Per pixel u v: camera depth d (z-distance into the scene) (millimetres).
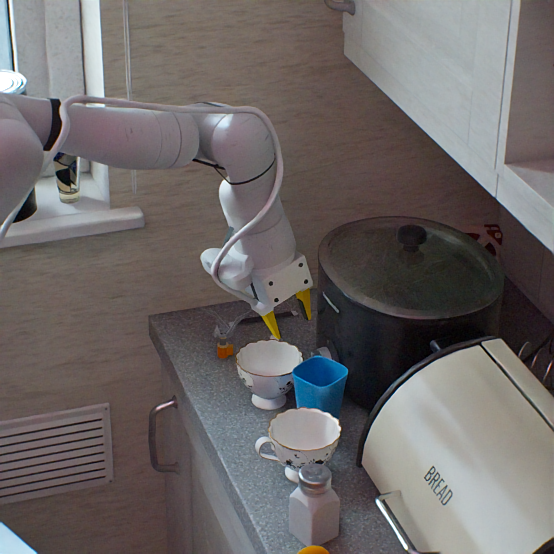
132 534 2412
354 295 1899
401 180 2234
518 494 1599
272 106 2097
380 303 1879
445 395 1765
